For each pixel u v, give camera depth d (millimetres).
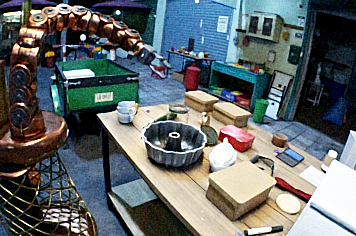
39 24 613
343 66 6264
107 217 1394
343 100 3871
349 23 5127
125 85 2190
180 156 749
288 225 562
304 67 3410
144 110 1310
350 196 377
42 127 724
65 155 1990
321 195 388
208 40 5204
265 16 3445
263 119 3656
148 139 903
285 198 671
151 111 1308
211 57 5223
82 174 1780
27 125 652
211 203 650
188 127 957
